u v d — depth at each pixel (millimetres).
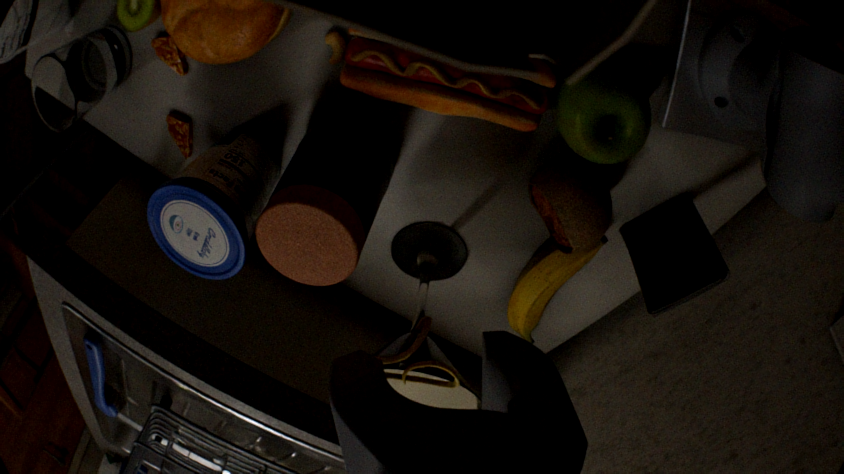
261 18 251
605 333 482
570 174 306
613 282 435
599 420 416
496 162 360
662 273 317
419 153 362
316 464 449
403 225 415
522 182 369
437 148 357
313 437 378
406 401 149
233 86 333
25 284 1177
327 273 292
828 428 176
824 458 165
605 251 408
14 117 1172
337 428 157
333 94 333
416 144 357
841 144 134
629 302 472
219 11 240
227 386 350
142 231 378
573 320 480
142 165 419
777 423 228
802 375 227
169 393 389
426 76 273
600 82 244
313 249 279
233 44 260
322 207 257
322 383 417
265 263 462
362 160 307
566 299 458
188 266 325
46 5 210
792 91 162
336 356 448
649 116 252
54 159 811
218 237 298
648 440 345
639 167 343
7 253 1059
